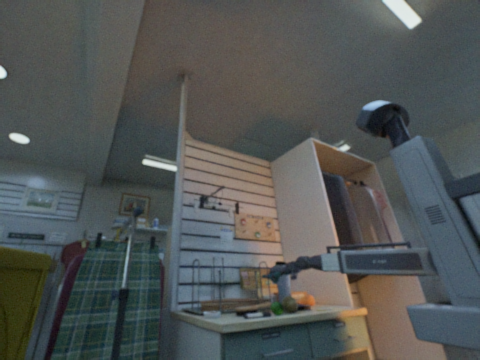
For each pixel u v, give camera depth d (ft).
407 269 2.753
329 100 8.170
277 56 6.545
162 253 13.315
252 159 6.961
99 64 5.893
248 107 8.416
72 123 9.046
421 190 2.403
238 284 5.089
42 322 9.052
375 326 6.415
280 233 6.264
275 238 6.101
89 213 12.272
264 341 2.902
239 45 6.222
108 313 3.346
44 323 9.756
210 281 4.797
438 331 2.102
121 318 2.998
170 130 9.576
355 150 11.319
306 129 9.691
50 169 12.128
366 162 7.213
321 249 5.081
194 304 4.455
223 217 5.597
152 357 3.423
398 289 6.126
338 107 8.506
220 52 6.399
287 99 8.086
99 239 3.660
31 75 6.971
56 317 3.239
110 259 3.633
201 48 6.280
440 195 2.250
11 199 10.816
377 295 6.523
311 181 5.697
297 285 5.444
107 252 3.659
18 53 6.308
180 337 3.633
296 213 5.912
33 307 6.179
